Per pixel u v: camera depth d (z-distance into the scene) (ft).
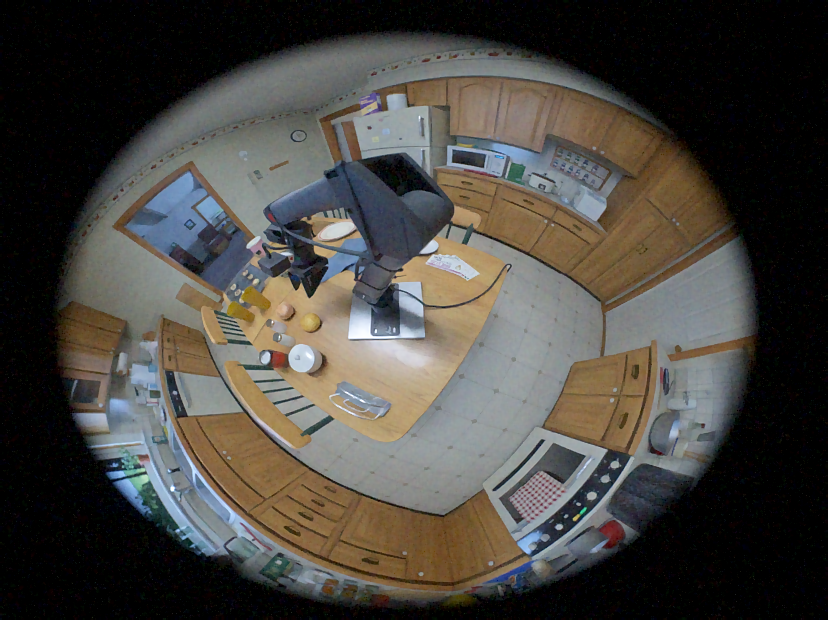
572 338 3.645
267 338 1.628
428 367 1.432
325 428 3.193
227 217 7.736
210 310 1.542
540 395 3.154
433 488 2.219
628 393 0.832
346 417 1.272
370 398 1.334
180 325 2.870
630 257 1.528
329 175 0.236
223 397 2.695
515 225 3.884
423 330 1.519
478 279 1.751
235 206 2.945
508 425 2.948
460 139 2.134
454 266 1.824
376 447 2.971
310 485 1.611
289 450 2.769
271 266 0.749
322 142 2.905
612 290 2.943
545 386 3.232
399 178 0.363
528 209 3.037
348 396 1.346
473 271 1.793
